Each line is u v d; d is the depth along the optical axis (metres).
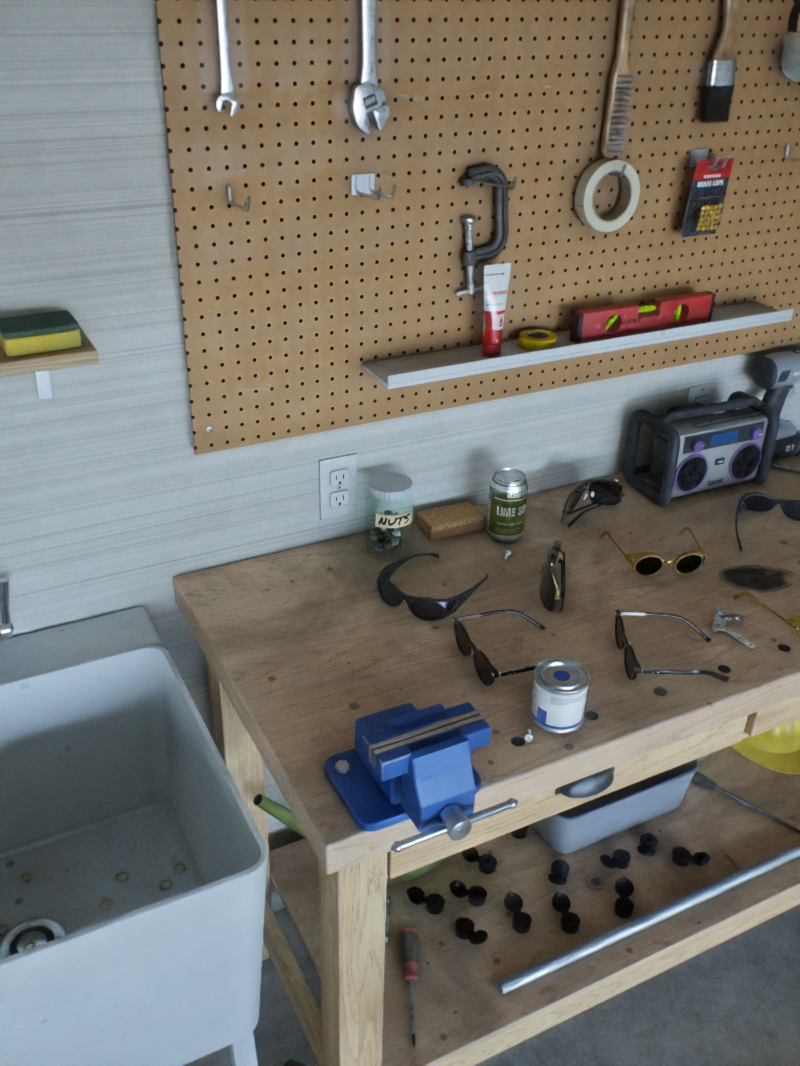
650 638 1.542
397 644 1.511
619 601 1.627
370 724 1.248
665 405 2.006
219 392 1.516
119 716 1.583
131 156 1.328
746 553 1.767
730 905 1.915
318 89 1.374
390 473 1.708
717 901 1.922
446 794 1.147
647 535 1.812
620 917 1.883
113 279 1.392
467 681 1.441
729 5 1.586
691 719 1.403
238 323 1.479
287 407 1.582
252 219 1.416
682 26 1.591
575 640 1.532
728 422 1.894
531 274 1.678
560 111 1.561
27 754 1.535
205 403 1.514
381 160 1.463
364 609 1.588
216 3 1.251
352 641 1.515
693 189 1.702
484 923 1.864
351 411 1.640
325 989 1.464
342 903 1.307
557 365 1.796
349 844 1.188
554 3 1.474
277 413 1.579
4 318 1.313
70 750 1.567
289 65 1.342
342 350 1.580
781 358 1.987
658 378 1.962
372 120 1.429
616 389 1.925
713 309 1.894
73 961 1.122
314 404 1.602
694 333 1.778
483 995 1.737
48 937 1.461
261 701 1.391
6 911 1.498
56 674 1.502
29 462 1.458
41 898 1.520
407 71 1.420
